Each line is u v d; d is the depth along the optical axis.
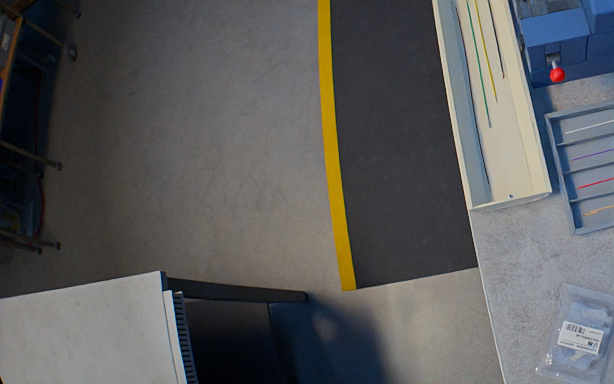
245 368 1.408
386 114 1.863
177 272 1.747
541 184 0.810
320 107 1.901
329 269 1.724
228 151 1.879
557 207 0.814
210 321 1.457
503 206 0.813
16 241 1.840
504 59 0.886
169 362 0.868
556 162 0.810
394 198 1.772
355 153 1.828
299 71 1.954
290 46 1.992
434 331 1.647
